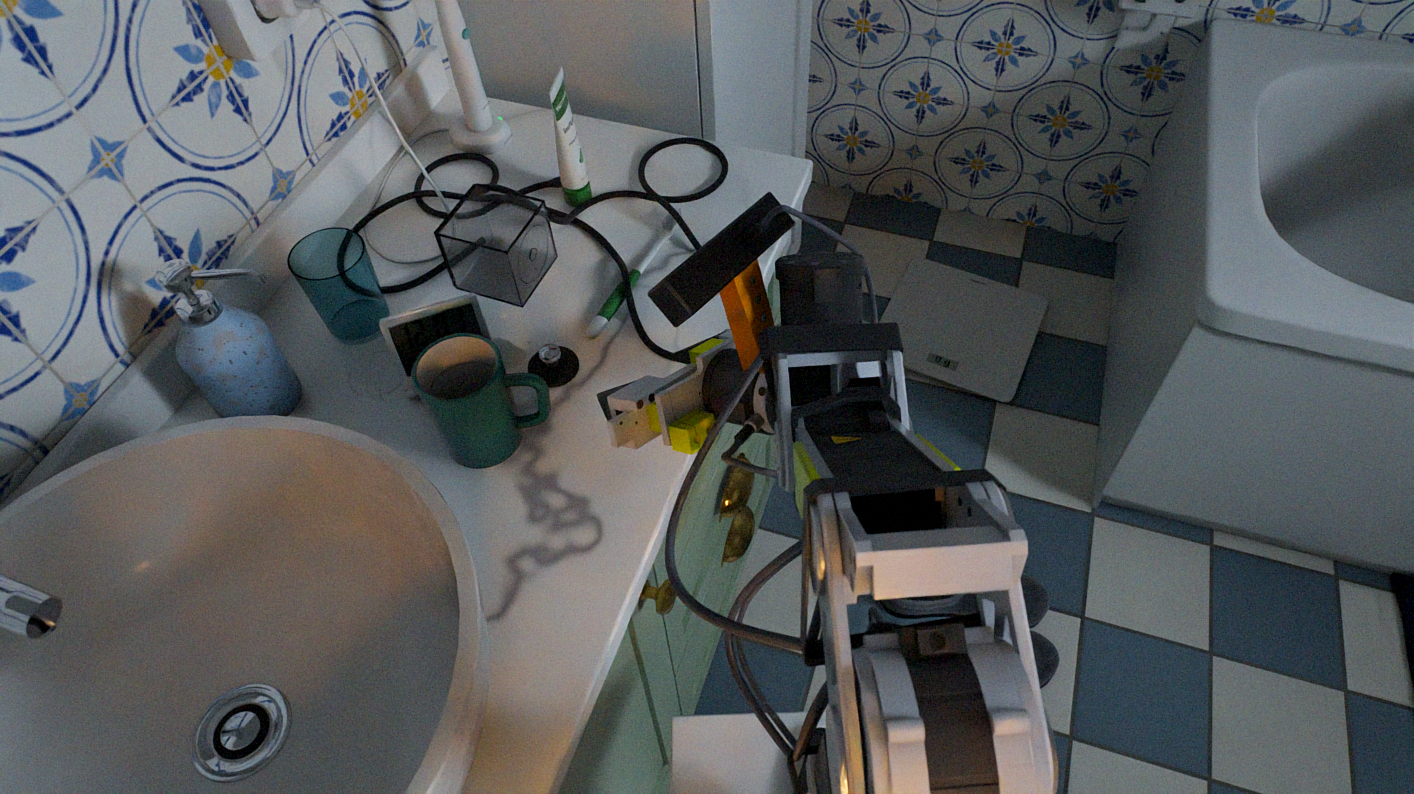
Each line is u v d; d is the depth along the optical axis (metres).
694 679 1.320
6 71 0.654
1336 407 1.284
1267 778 1.364
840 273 0.604
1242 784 1.360
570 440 0.824
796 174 1.043
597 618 0.720
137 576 0.704
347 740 0.643
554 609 0.725
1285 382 1.279
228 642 0.688
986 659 0.355
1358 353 1.189
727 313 0.651
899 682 0.346
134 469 0.669
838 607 0.366
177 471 0.685
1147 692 1.445
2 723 0.635
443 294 0.936
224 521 0.723
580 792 0.871
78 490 0.654
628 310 0.919
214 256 0.873
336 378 0.871
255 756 0.637
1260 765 1.376
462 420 0.747
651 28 1.067
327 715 0.654
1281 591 1.546
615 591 0.734
